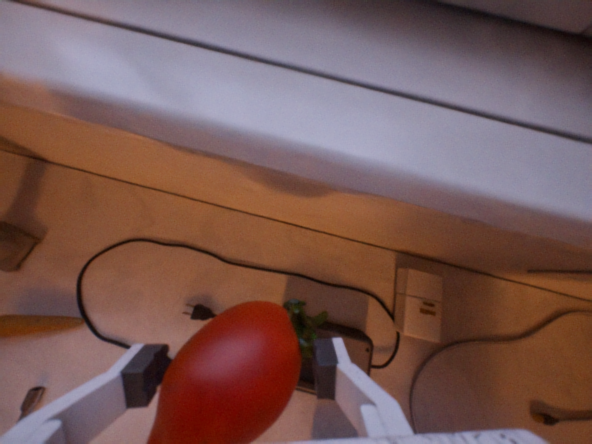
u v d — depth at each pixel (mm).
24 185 377
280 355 90
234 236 373
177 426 73
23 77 78
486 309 364
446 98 84
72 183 383
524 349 350
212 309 341
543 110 85
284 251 371
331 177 88
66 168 390
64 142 259
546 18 91
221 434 73
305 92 81
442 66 89
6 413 294
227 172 219
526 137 81
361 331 327
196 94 79
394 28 93
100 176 389
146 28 86
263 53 85
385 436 59
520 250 224
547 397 334
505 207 77
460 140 79
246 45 86
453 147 78
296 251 372
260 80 82
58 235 358
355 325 346
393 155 76
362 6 95
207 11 90
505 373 339
